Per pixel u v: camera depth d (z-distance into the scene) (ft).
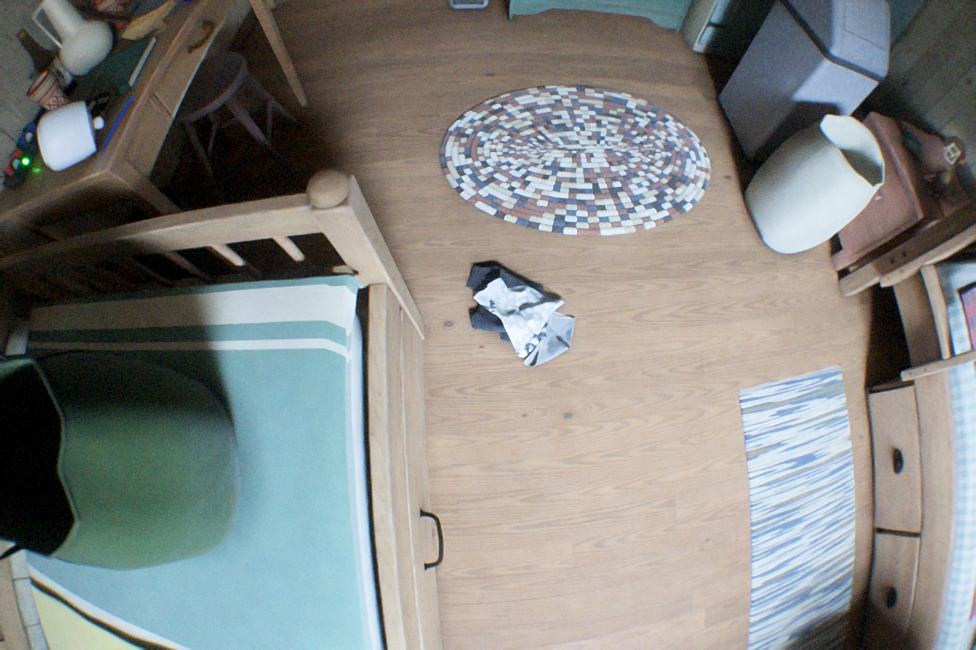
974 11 1.787
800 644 2.457
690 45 5.297
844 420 3.366
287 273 2.249
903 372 2.700
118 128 1.579
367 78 4.866
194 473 1.124
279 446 1.627
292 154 4.436
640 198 4.233
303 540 1.486
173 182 4.025
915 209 2.577
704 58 5.243
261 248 4.014
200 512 1.108
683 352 3.686
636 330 3.760
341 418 1.692
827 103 3.246
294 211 1.534
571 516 3.191
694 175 4.374
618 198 4.225
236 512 1.337
